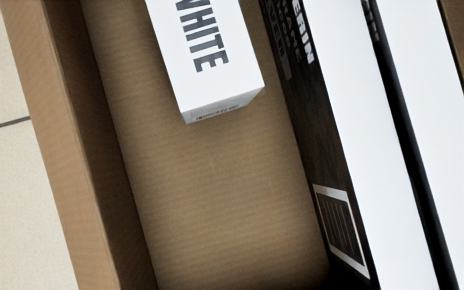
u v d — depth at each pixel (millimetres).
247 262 863
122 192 770
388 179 601
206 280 861
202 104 630
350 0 604
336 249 781
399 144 602
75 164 603
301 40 656
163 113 864
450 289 601
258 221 865
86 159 584
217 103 660
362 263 651
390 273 598
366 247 613
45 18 584
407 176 601
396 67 579
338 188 670
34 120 701
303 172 869
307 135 770
